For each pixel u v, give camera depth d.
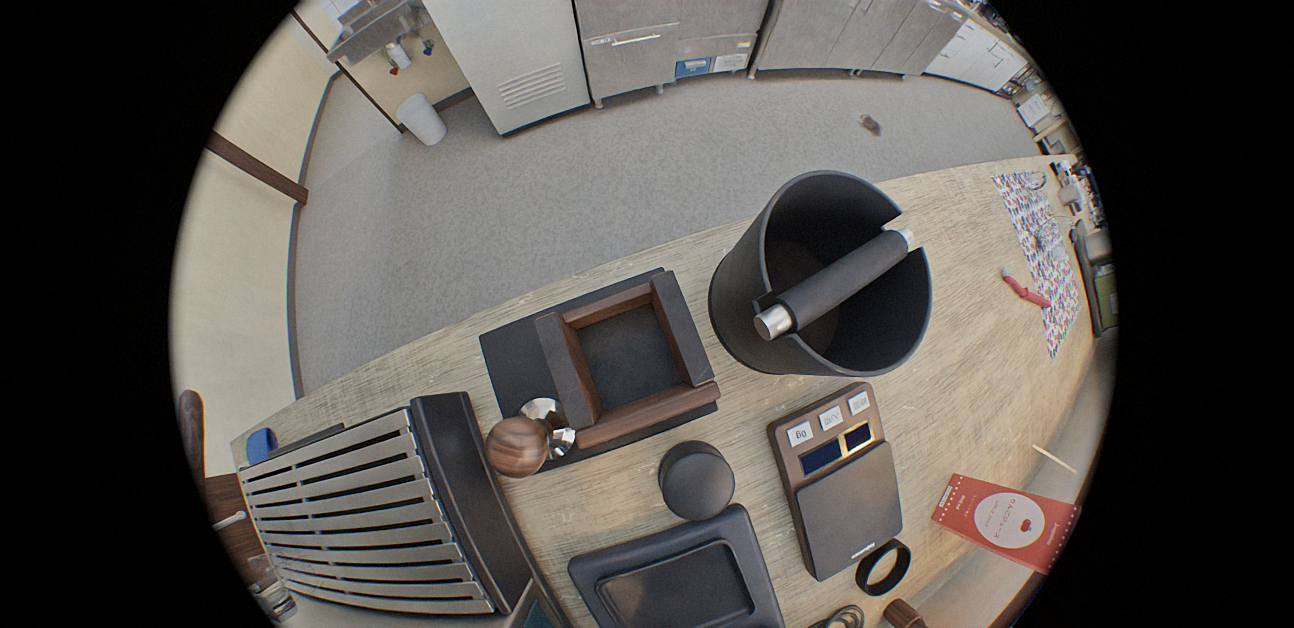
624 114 1.307
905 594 0.234
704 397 0.203
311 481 0.222
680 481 0.220
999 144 1.396
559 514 0.258
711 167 1.264
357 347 1.154
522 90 1.026
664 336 0.271
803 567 0.248
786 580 0.246
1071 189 0.273
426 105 1.082
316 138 1.367
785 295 0.165
